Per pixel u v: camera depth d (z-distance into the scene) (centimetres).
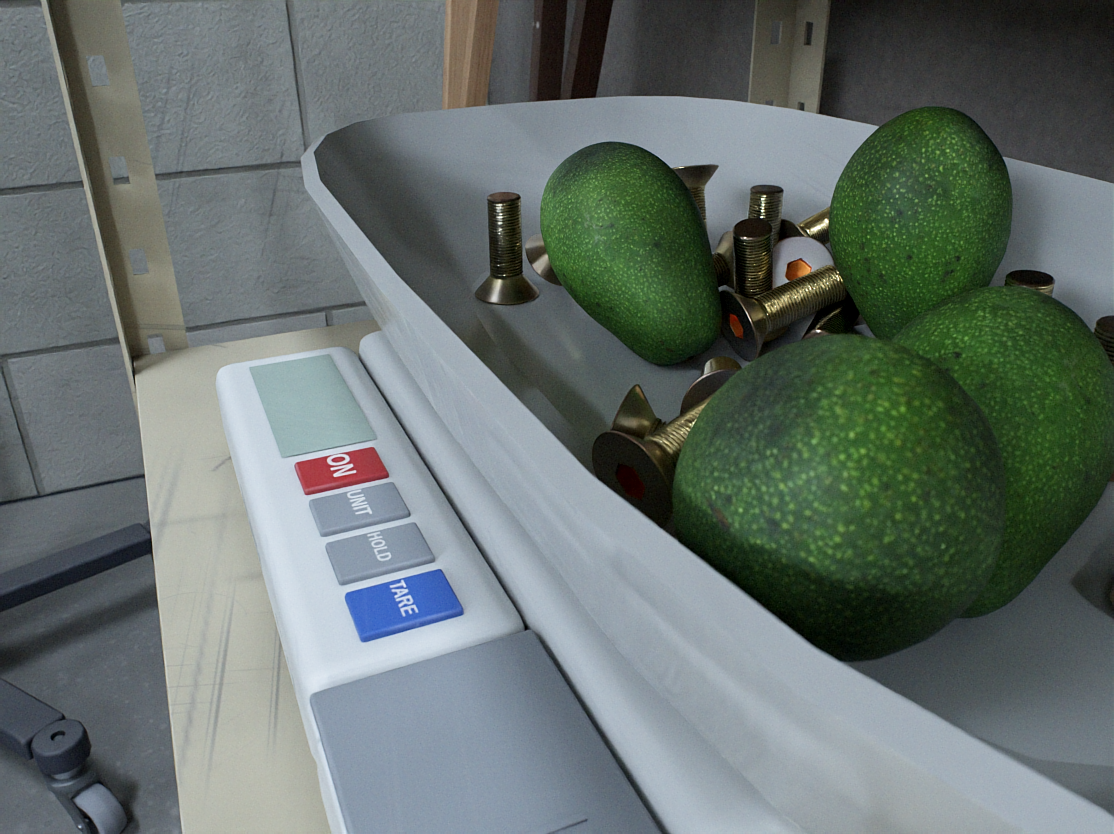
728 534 17.6
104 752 87.5
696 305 36.9
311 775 28.0
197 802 27.2
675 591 15.4
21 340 118.1
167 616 34.5
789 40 64.7
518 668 25.6
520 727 23.7
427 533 31.2
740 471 17.3
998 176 33.7
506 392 21.4
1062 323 24.7
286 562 29.9
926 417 16.7
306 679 25.6
